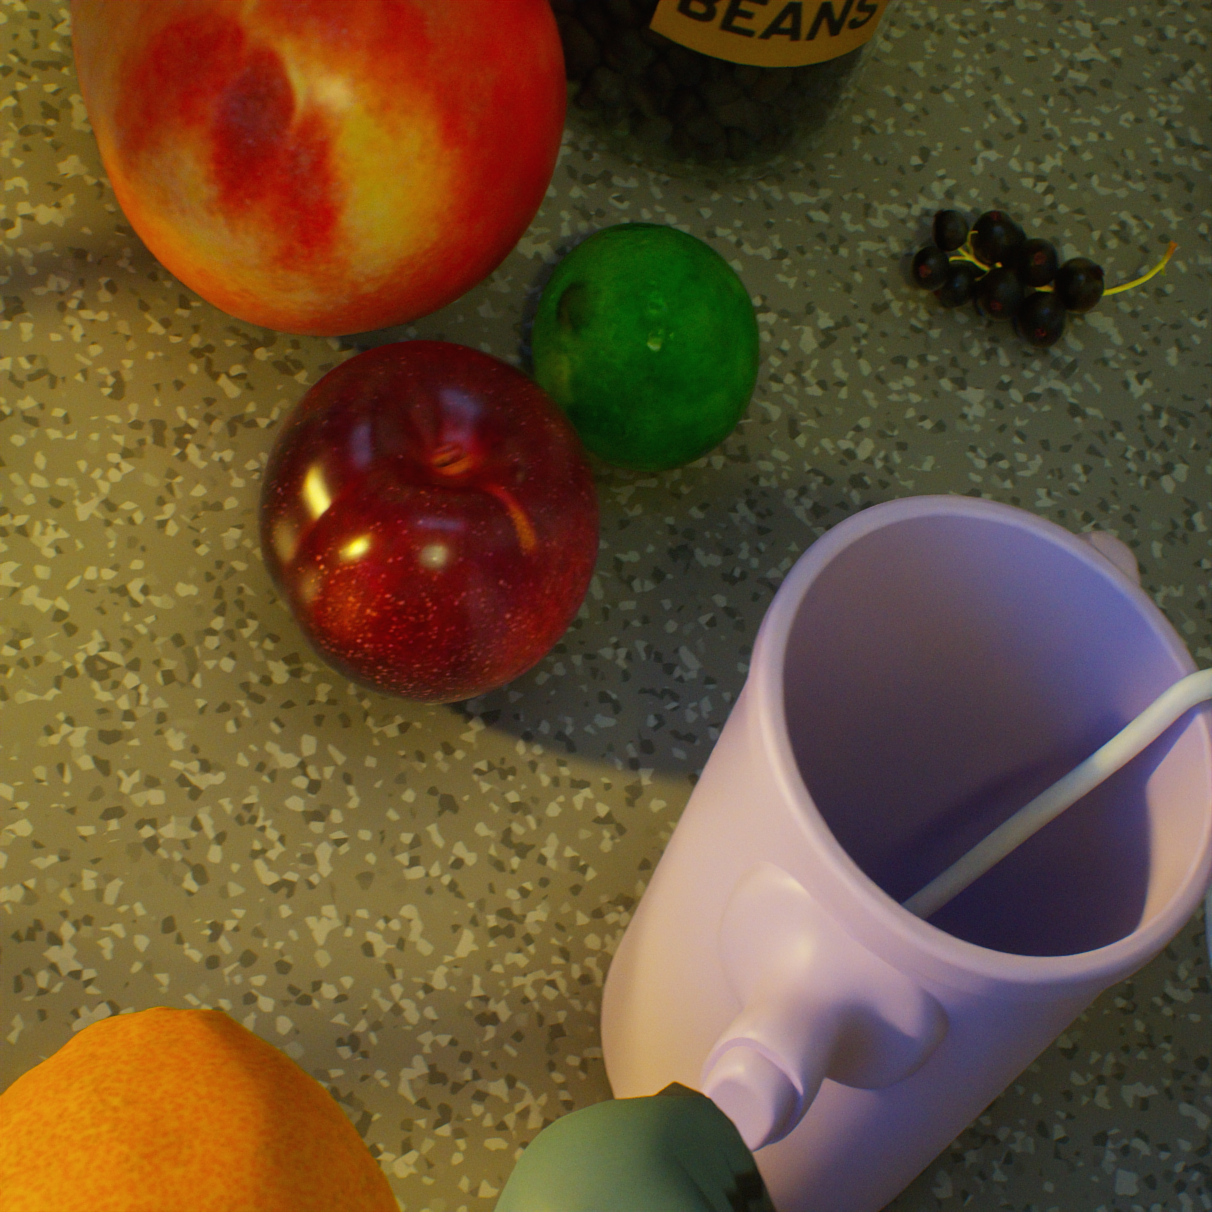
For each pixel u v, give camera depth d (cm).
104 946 49.5
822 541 44.1
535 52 52.1
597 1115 15.2
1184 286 63.6
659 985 47.9
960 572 46.3
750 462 58.1
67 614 52.2
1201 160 65.6
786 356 59.6
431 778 52.7
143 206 52.6
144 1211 40.0
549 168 53.5
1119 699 46.2
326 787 52.1
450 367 51.5
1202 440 61.7
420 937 51.2
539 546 50.3
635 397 53.9
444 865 52.0
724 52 57.7
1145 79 66.3
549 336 54.8
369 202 50.9
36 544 52.7
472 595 49.7
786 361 59.6
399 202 51.0
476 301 58.1
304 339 56.5
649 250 54.2
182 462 54.4
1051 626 46.6
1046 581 46.0
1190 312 63.3
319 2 50.1
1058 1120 53.0
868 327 60.6
